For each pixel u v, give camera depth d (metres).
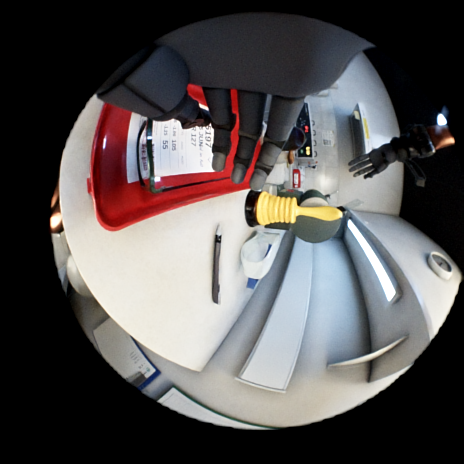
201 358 0.141
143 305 0.079
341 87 0.834
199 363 0.130
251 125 0.058
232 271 0.266
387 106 0.623
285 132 0.054
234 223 0.262
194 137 0.128
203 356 0.148
